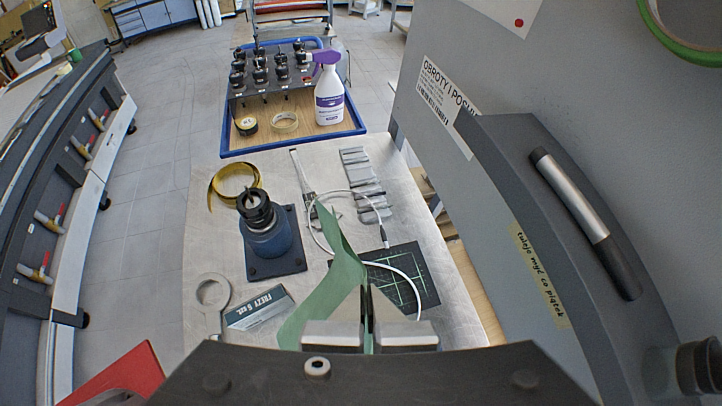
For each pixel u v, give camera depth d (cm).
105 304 105.0
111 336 96.3
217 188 51.4
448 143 40.2
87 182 118.6
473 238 38.5
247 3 145.7
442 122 40.4
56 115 90.5
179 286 119.1
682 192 10.2
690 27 6.7
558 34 17.1
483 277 37.3
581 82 16.7
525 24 20.1
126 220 136.7
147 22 281.1
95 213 123.3
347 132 75.4
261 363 5.2
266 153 58.0
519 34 21.3
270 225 37.3
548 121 21.4
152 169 162.3
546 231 13.9
